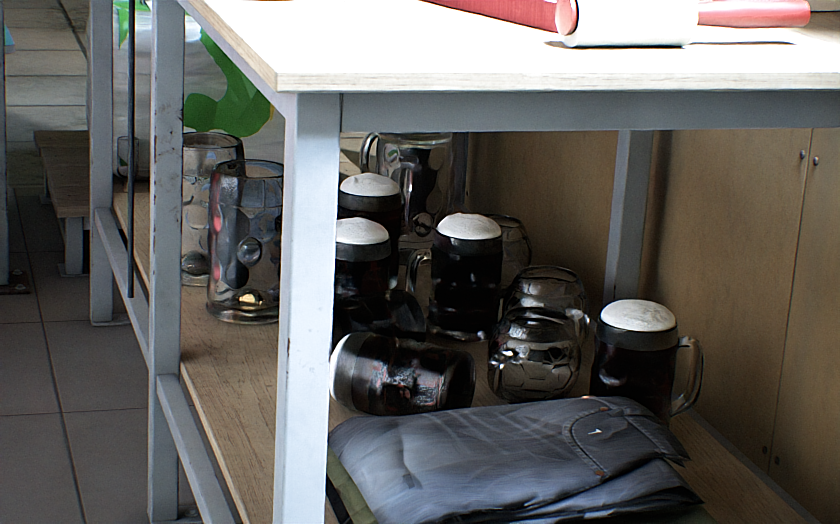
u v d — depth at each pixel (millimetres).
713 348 2072
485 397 2009
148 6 3190
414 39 1328
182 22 1941
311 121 1221
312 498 1315
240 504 1698
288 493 1308
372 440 1659
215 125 3164
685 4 1335
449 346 2172
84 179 3184
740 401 2007
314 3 1480
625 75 1256
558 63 1261
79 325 2816
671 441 1682
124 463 2298
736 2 1370
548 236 2612
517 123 1269
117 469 2278
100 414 2457
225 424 1888
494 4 1450
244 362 2077
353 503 1630
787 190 1881
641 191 2168
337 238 2100
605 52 1318
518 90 1237
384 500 1557
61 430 2394
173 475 2111
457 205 2896
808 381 1849
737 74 1281
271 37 1302
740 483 1809
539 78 1238
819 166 1811
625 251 2188
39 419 2427
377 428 1683
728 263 2025
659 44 1349
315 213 1244
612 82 1255
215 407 1934
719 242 2047
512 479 1584
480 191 2926
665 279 2201
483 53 1284
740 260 1995
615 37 1324
